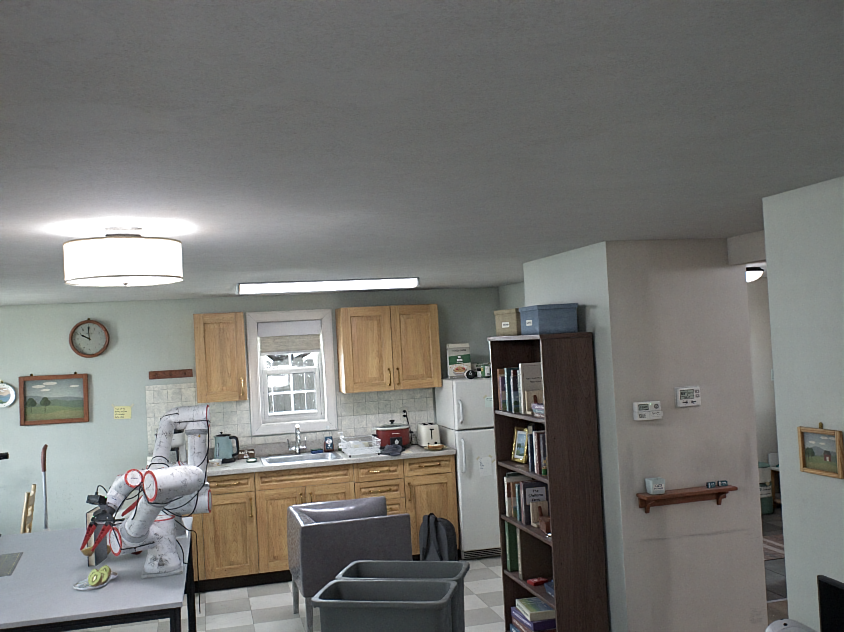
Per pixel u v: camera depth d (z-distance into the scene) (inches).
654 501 159.78
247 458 270.60
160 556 137.66
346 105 60.61
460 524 267.15
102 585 131.85
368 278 226.57
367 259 174.35
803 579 112.45
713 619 165.72
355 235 134.31
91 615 119.47
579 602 165.93
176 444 255.68
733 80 59.49
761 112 69.03
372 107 61.48
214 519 248.84
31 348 259.60
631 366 163.19
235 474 250.51
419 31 46.80
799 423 111.82
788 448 114.17
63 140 66.17
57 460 260.34
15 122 60.47
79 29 43.94
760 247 159.55
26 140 65.58
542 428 194.88
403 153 77.17
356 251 157.94
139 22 43.44
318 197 97.86
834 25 49.37
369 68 52.68
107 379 264.81
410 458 264.06
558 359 166.63
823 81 60.94
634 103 64.19
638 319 163.92
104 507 137.42
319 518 222.62
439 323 292.68
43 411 259.57
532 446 177.70
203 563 247.32
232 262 165.99
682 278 166.66
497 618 212.50
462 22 45.80
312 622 200.31
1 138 64.60
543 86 58.50
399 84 56.30
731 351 168.85
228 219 110.83
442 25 46.09
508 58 52.18
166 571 137.33
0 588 134.72
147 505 127.70
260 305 277.52
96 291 221.60
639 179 97.22
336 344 283.38
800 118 71.81
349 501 228.81
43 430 259.64
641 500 162.02
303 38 46.93
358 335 272.58
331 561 201.17
